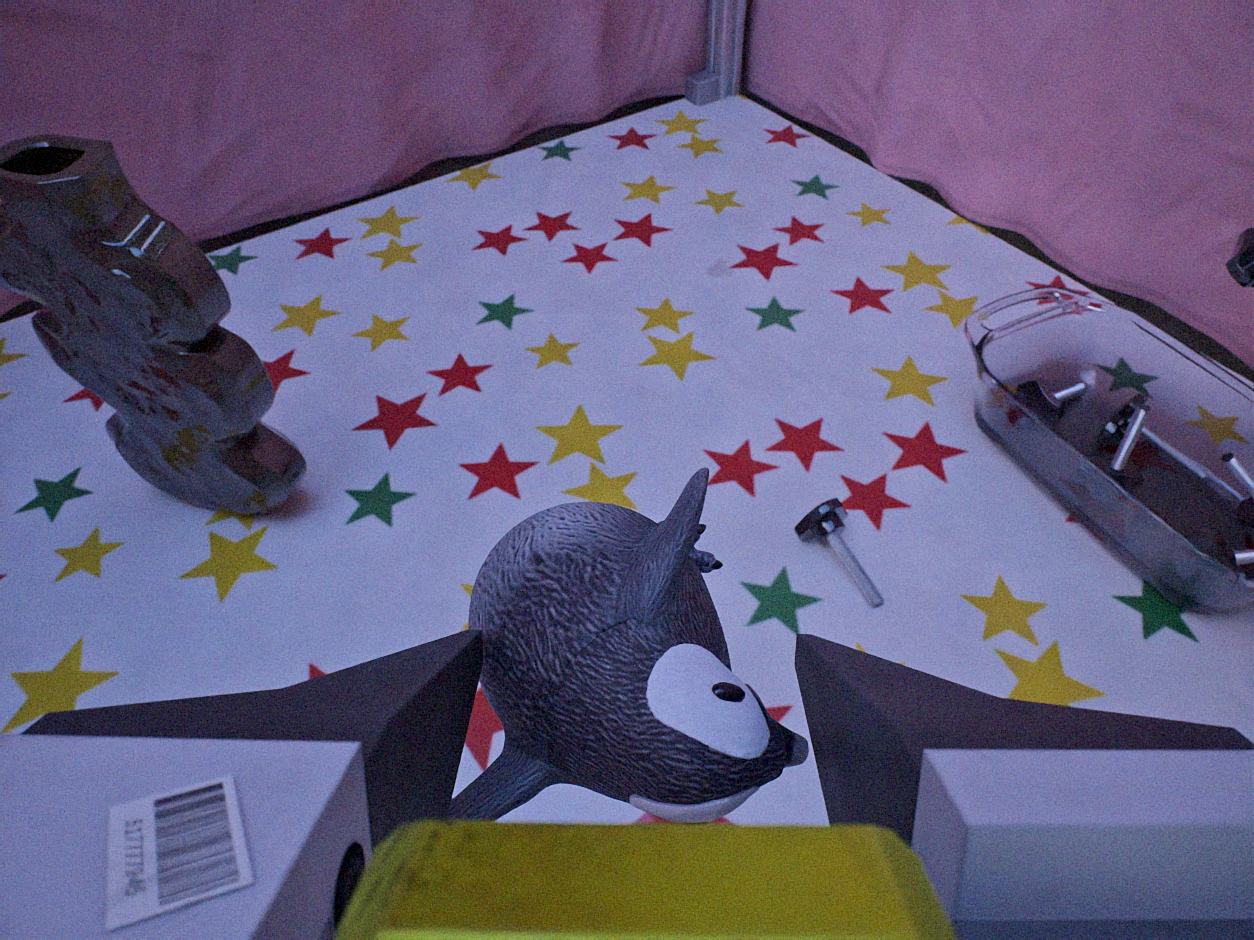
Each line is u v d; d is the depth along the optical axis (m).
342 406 0.611
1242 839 0.069
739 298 0.692
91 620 0.490
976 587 0.497
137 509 0.548
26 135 0.626
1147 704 0.445
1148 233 0.650
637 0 0.865
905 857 0.051
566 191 0.813
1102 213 0.665
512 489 0.555
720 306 0.685
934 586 0.498
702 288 0.702
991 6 0.673
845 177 0.824
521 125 0.879
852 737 0.105
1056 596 0.492
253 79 0.697
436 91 0.810
